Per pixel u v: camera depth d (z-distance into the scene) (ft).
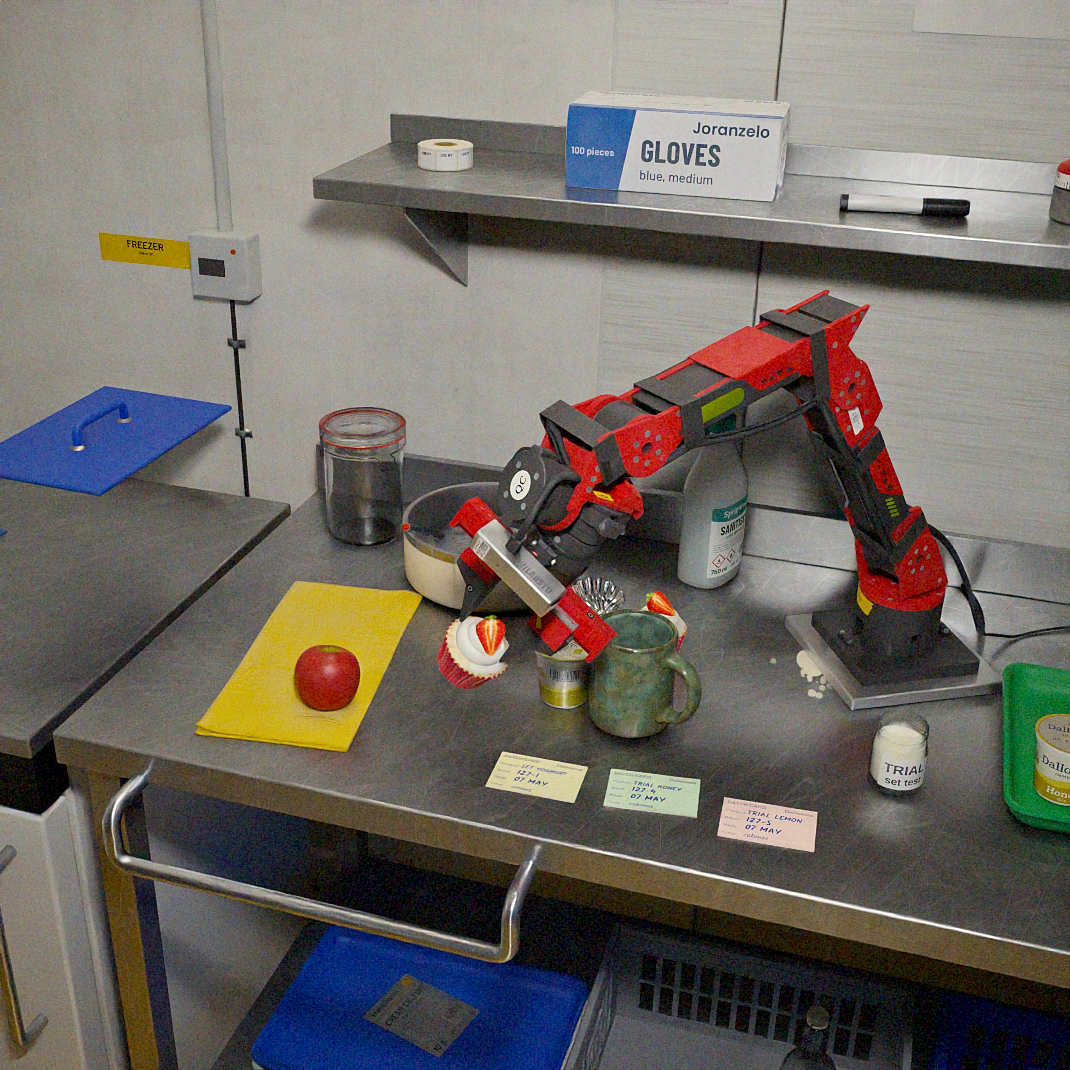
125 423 5.874
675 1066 6.056
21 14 6.139
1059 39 4.935
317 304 6.313
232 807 6.470
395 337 6.264
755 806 4.345
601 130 4.977
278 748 4.583
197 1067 6.535
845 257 5.501
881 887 4.022
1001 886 4.036
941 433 5.689
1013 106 5.082
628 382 6.013
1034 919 3.913
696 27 5.299
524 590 3.839
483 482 5.914
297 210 6.141
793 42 5.217
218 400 6.703
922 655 5.012
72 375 6.905
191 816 6.082
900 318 5.538
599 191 5.041
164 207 6.338
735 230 4.765
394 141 5.825
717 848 4.166
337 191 5.153
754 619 5.424
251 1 5.792
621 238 5.746
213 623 5.312
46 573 5.869
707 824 4.268
